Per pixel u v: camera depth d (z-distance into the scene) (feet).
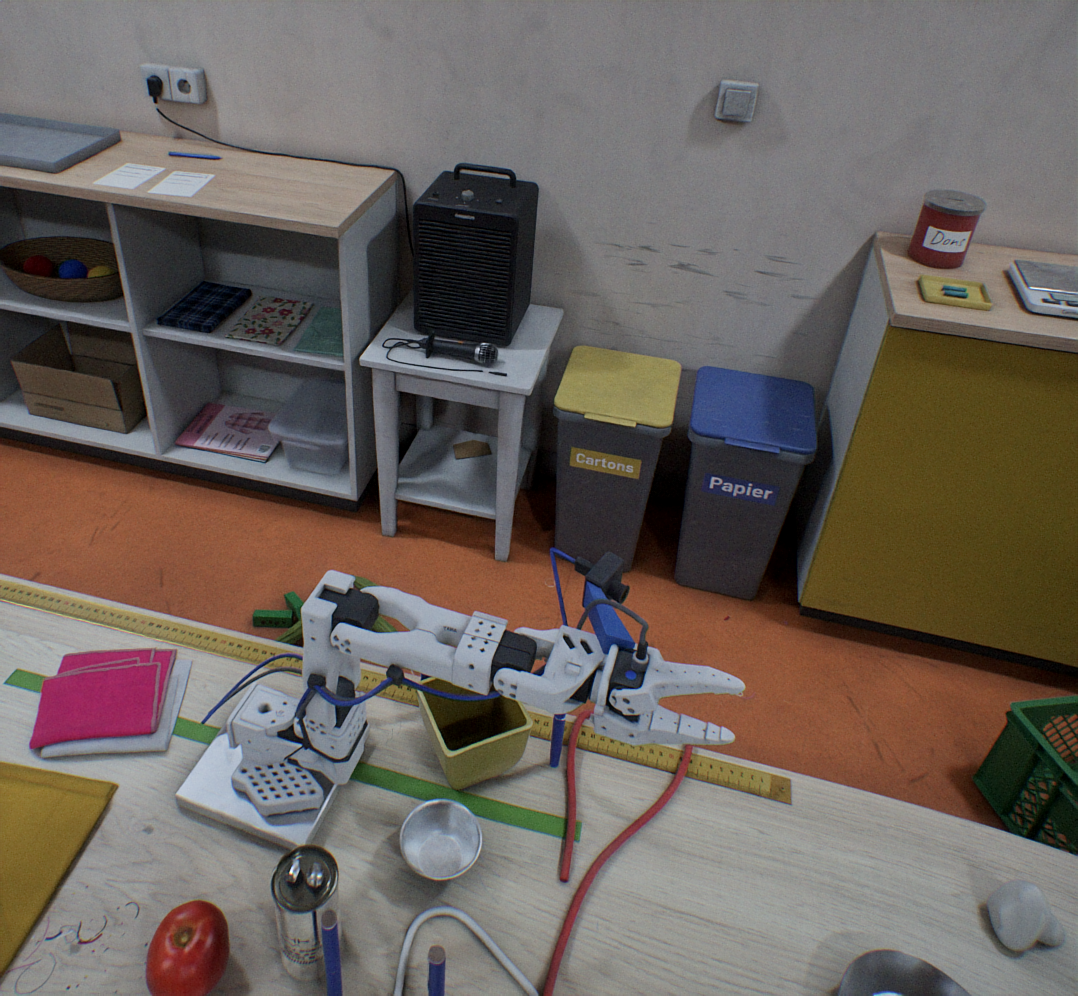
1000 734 6.053
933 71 6.247
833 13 6.224
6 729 3.039
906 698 6.886
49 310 8.055
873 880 2.722
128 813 2.806
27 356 8.843
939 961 2.565
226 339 7.751
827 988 2.485
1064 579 6.491
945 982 2.449
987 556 6.558
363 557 7.920
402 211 7.864
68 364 9.402
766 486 6.949
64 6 7.724
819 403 7.755
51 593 3.537
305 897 2.299
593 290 7.766
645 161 7.080
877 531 6.695
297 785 2.791
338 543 8.056
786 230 7.068
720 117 6.664
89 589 7.510
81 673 3.199
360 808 2.842
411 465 8.232
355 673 2.663
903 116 6.438
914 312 5.776
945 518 6.489
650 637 7.284
